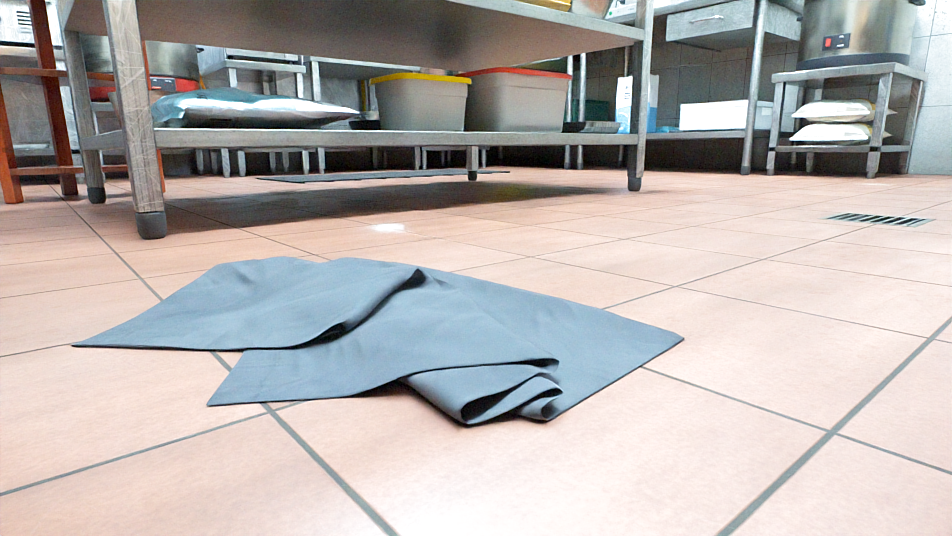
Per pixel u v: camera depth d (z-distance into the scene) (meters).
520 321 0.424
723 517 0.202
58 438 0.261
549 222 0.993
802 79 2.283
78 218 1.124
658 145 3.451
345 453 0.247
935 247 0.722
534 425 0.270
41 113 2.634
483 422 0.273
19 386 0.320
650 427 0.267
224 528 0.198
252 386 0.312
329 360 0.343
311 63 2.825
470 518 0.203
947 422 0.268
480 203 1.341
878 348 0.366
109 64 2.350
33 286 0.558
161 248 0.768
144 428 0.270
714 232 0.862
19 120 2.586
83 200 1.539
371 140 1.056
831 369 0.333
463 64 1.962
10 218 1.138
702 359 0.351
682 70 3.251
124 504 0.212
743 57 2.973
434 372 0.300
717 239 0.798
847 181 2.025
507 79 1.315
